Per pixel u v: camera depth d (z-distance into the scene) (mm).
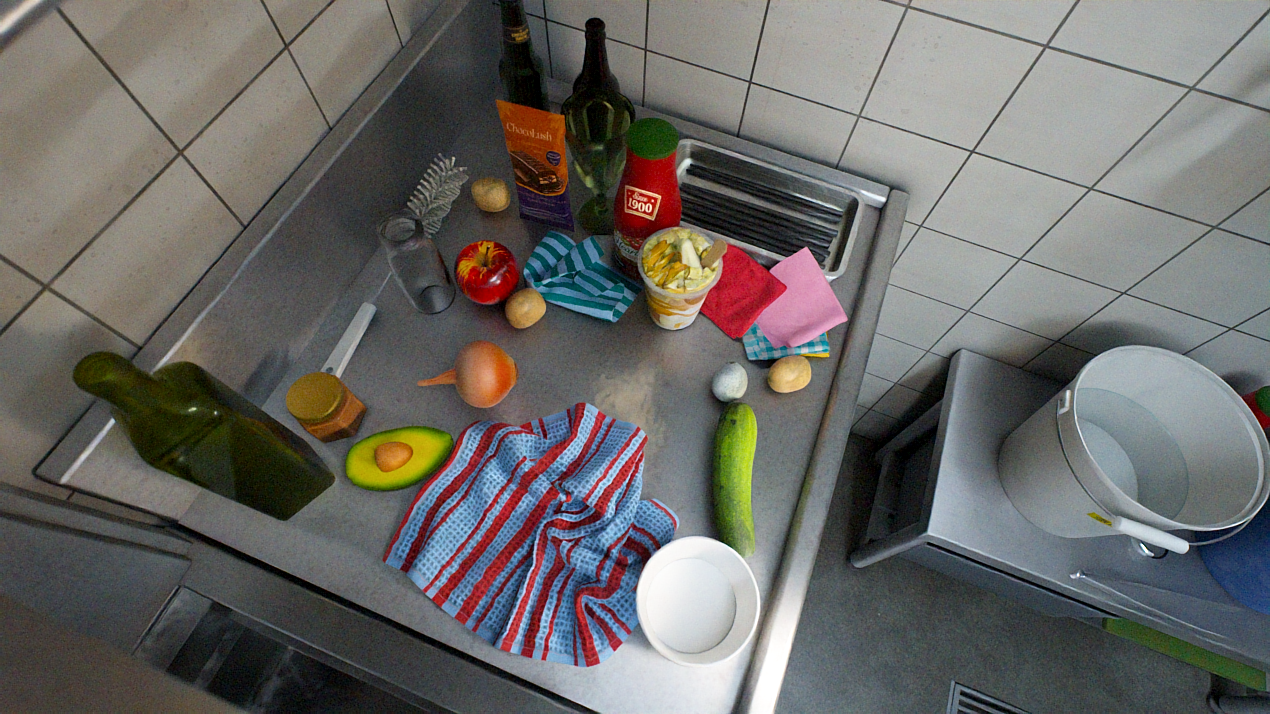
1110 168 736
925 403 1333
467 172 856
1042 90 689
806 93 802
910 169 842
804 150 881
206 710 183
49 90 424
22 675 152
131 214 509
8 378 465
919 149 810
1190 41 598
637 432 683
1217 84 621
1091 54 640
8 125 409
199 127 538
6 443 480
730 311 773
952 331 1097
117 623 555
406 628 658
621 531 619
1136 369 901
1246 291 809
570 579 619
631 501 640
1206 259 791
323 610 607
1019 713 1329
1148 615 935
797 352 739
